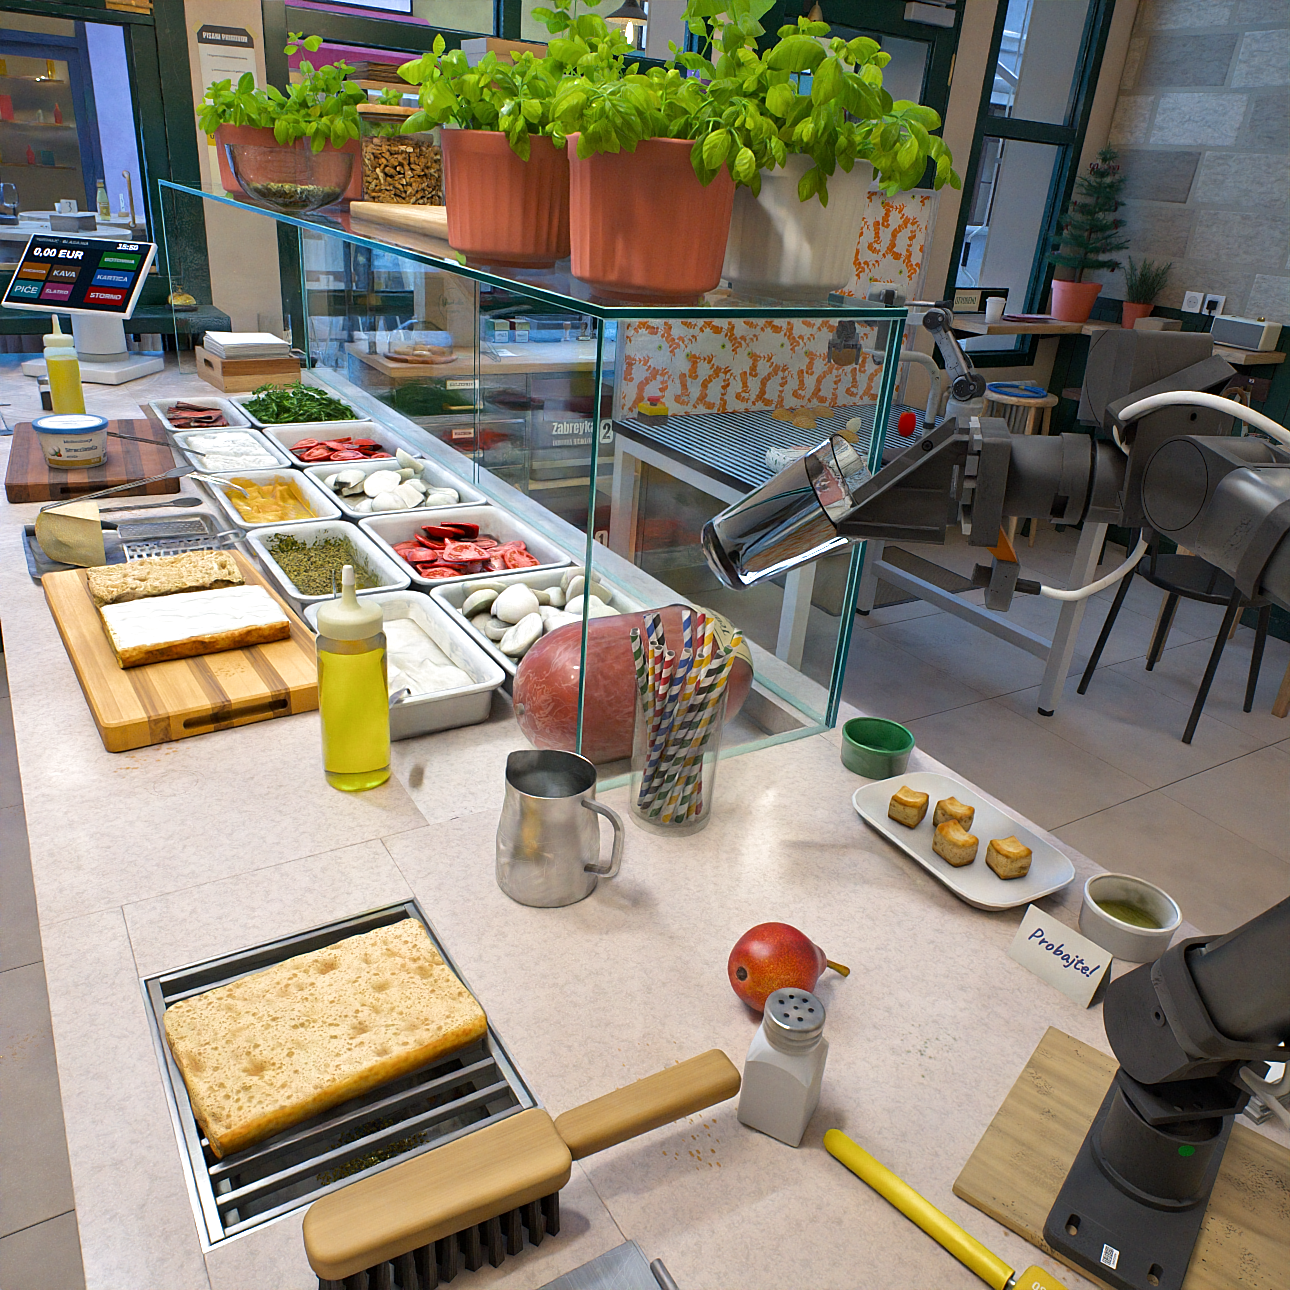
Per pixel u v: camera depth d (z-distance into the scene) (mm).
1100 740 3170
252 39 2872
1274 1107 603
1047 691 3264
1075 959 839
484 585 1475
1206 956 588
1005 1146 691
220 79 2870
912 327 3558
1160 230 4625
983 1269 608
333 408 2459
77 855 911
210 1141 657
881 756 1110
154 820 966
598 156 844
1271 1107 604
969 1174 669
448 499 1879
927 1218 634
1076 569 3103
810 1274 610
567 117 769
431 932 860
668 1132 693
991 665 3621
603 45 1046
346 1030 726
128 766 1045
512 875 888
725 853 984
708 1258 614
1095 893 934
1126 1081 652
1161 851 2641
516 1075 735
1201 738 3230
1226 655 3859
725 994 814
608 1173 661
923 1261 623
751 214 980
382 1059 705
